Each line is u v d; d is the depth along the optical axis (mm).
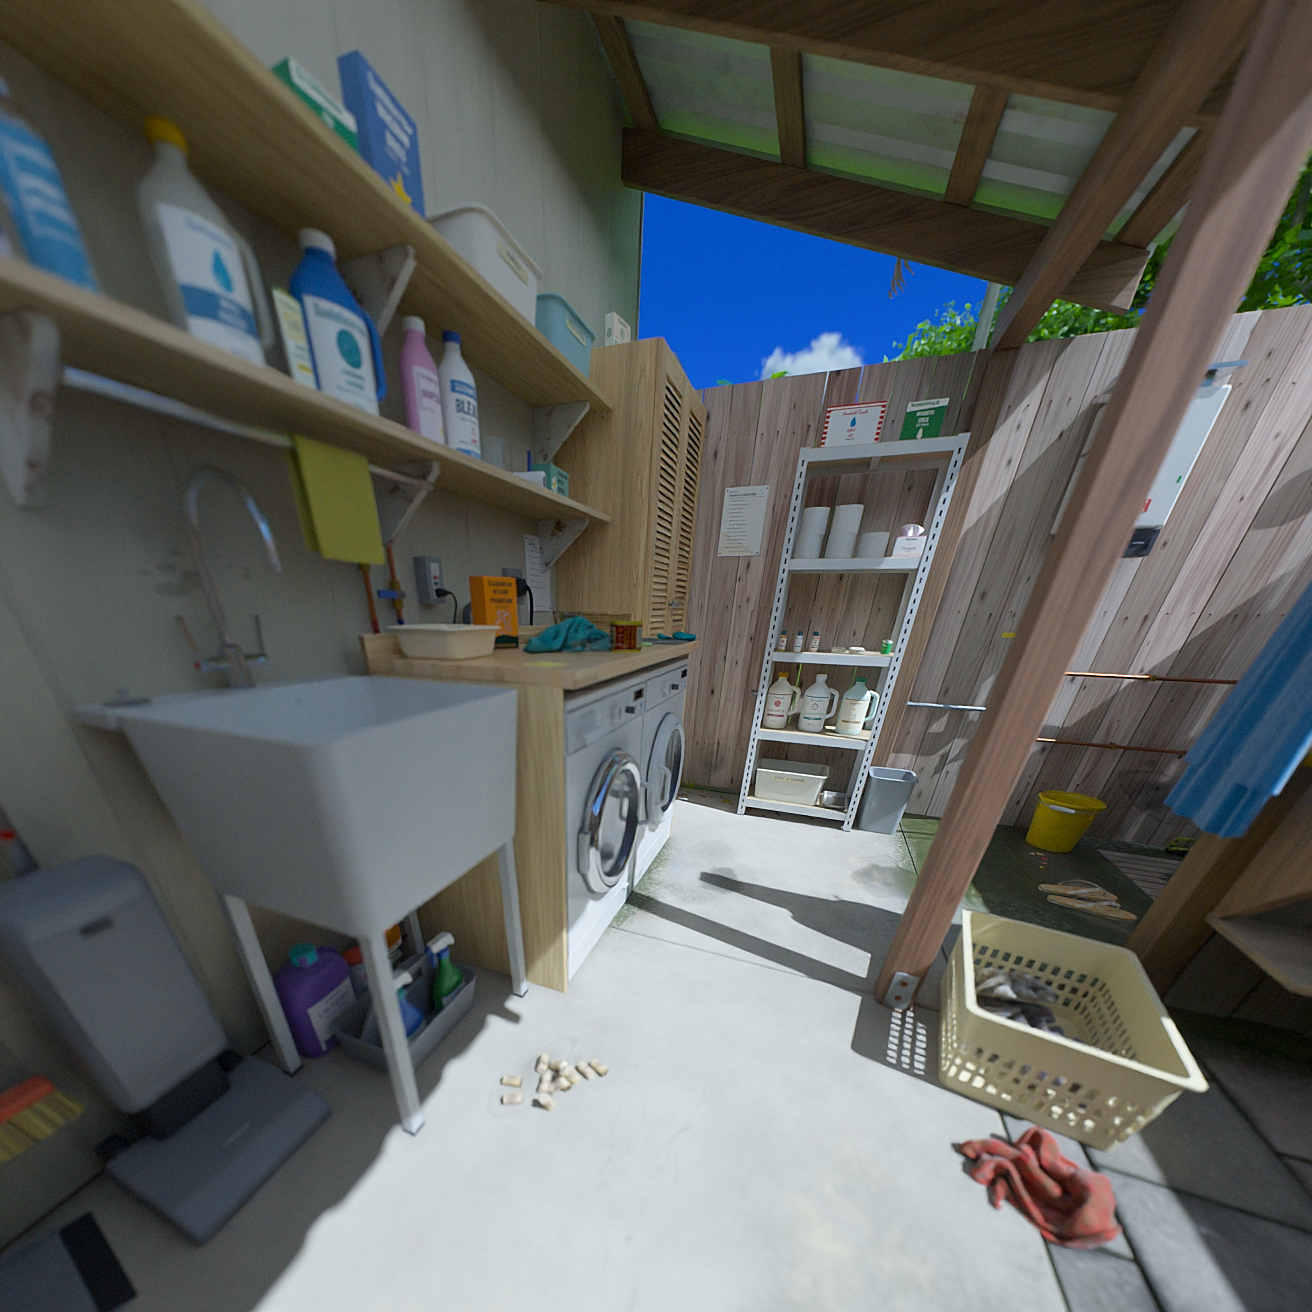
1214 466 1824
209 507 947
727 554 2538
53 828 836
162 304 828
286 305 848
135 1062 865
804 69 1559
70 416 758
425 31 1145
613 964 1613
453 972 1338
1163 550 1963
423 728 803
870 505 2244
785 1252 897
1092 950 1325
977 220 1722
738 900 1976
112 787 897
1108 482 847
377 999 907
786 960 1644
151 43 637
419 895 907
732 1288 850
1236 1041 1355
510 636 1491
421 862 887
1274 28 634
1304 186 11328
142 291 803
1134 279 1652
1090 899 1928
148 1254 881
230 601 1013
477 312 1214
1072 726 2314
